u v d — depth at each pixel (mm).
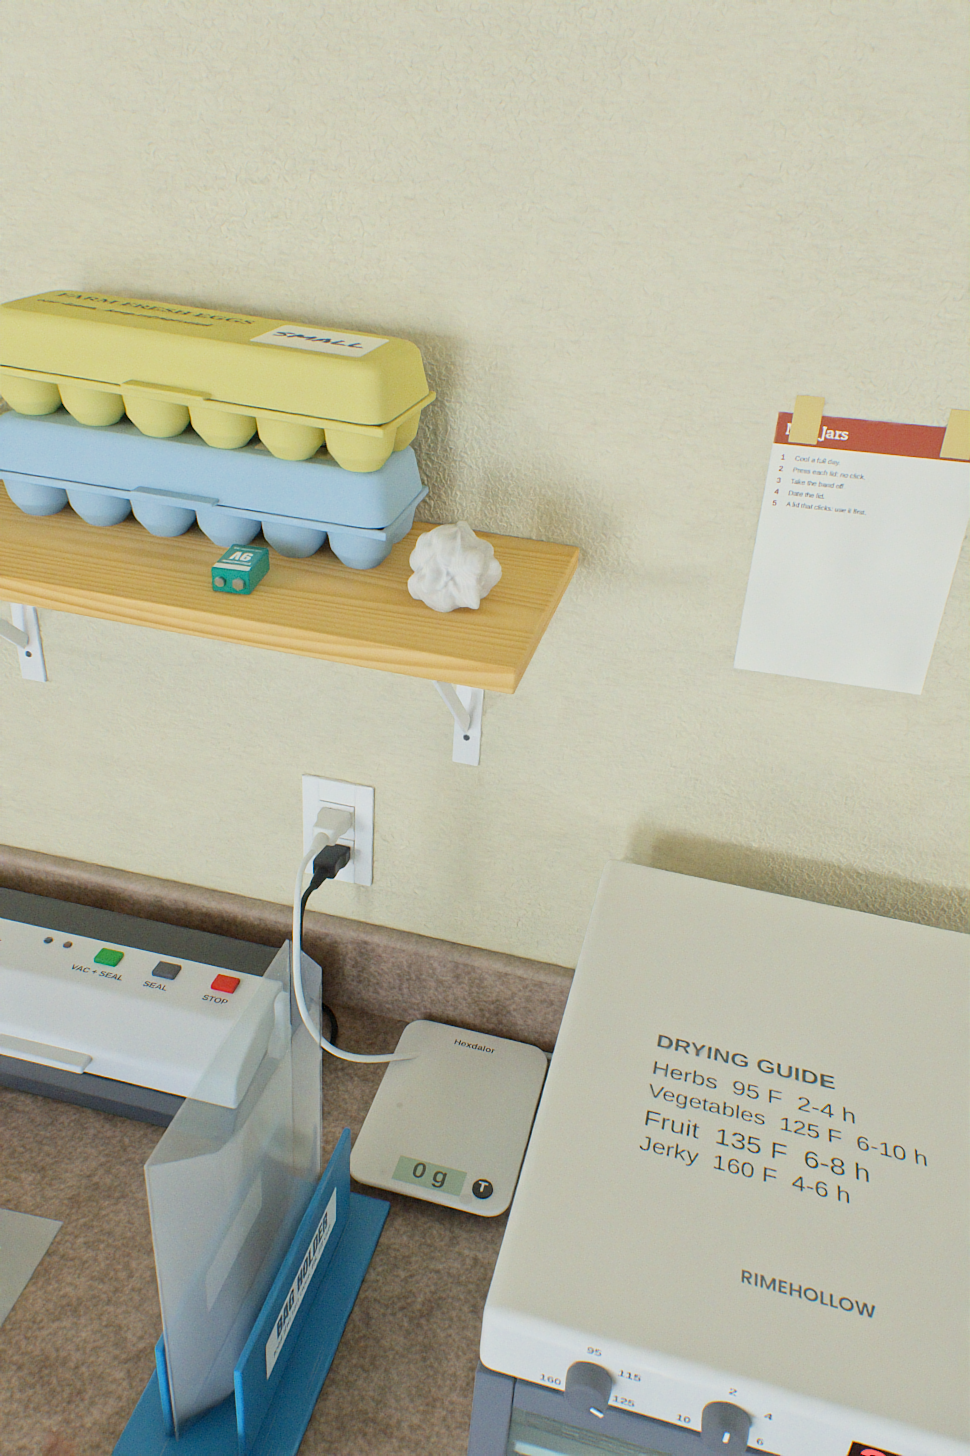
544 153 759
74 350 778
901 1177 689
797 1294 619
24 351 788
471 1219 970
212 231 838
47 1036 1016
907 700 880
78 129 827
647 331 796
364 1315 892
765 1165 689
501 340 824
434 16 737
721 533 852
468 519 896
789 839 966
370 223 808
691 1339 594
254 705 1036
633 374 812
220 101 794
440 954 1102
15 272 891
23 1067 1039
